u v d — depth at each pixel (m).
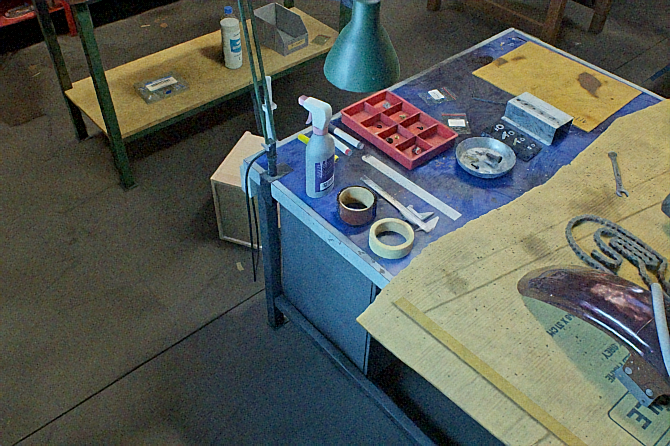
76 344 2.044
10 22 3.216
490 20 3.706
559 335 1.219
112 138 2.403
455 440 1.835
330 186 1.505
